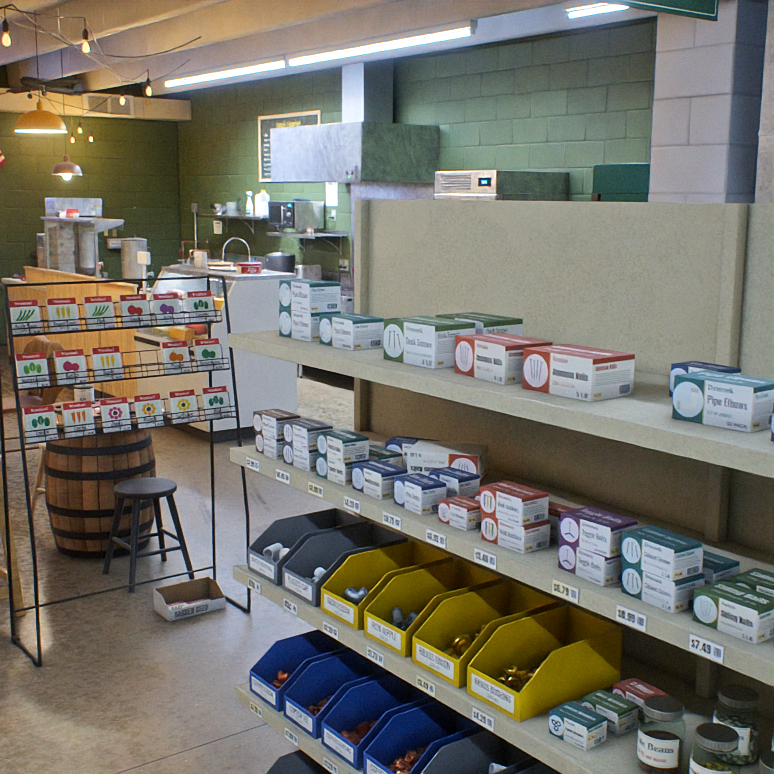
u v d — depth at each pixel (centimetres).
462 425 266.5
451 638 231.0
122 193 1340.1
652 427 164.9
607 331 225.4
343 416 886.8
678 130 465.0
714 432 161.9
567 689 207.0
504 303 249.9
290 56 916.6
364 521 282.6
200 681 402.8
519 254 244.3
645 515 221.7
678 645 165.0
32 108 1220.1
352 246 1087.2
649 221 213.8
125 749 353.3
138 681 402.4
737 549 200.8
